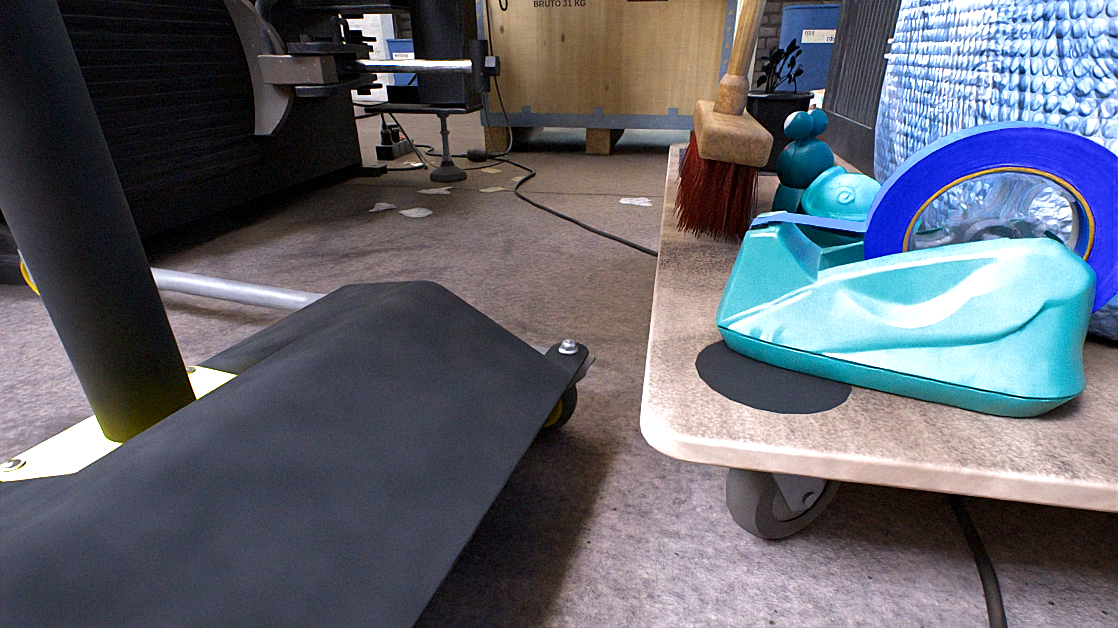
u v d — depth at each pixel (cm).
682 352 36.0
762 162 51.2
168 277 68.1
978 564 37.7
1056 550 39.4
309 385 31.6
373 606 24.6
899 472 26.7
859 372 31.2
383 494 28.8
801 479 36.5
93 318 30.9
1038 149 26.9
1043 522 41.7
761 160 51.1
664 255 53.0
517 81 182.0
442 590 36.7
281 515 25.6
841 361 31.3
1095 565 38.3
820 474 27.6
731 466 28.5
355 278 87.0
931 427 28.8
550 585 37.0
